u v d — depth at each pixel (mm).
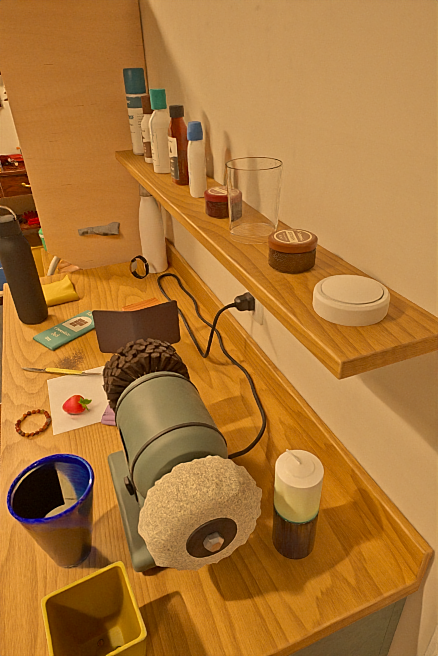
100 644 514
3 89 2727
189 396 597
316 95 550
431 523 531
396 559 586
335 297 437
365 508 632
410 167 438
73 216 1327
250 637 515
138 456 531
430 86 397
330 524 630
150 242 1291
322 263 559
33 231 3155
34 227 2856
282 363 821
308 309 464
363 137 490
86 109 1207
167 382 609
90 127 1231
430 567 552
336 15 488
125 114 1248
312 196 607
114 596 519
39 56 1115
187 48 908
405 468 552
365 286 448
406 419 529
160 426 540
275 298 486
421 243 446
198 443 530
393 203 470
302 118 588
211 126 882
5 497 686
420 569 548
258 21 637
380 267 511
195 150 772
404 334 419
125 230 1407
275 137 663
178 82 1003
